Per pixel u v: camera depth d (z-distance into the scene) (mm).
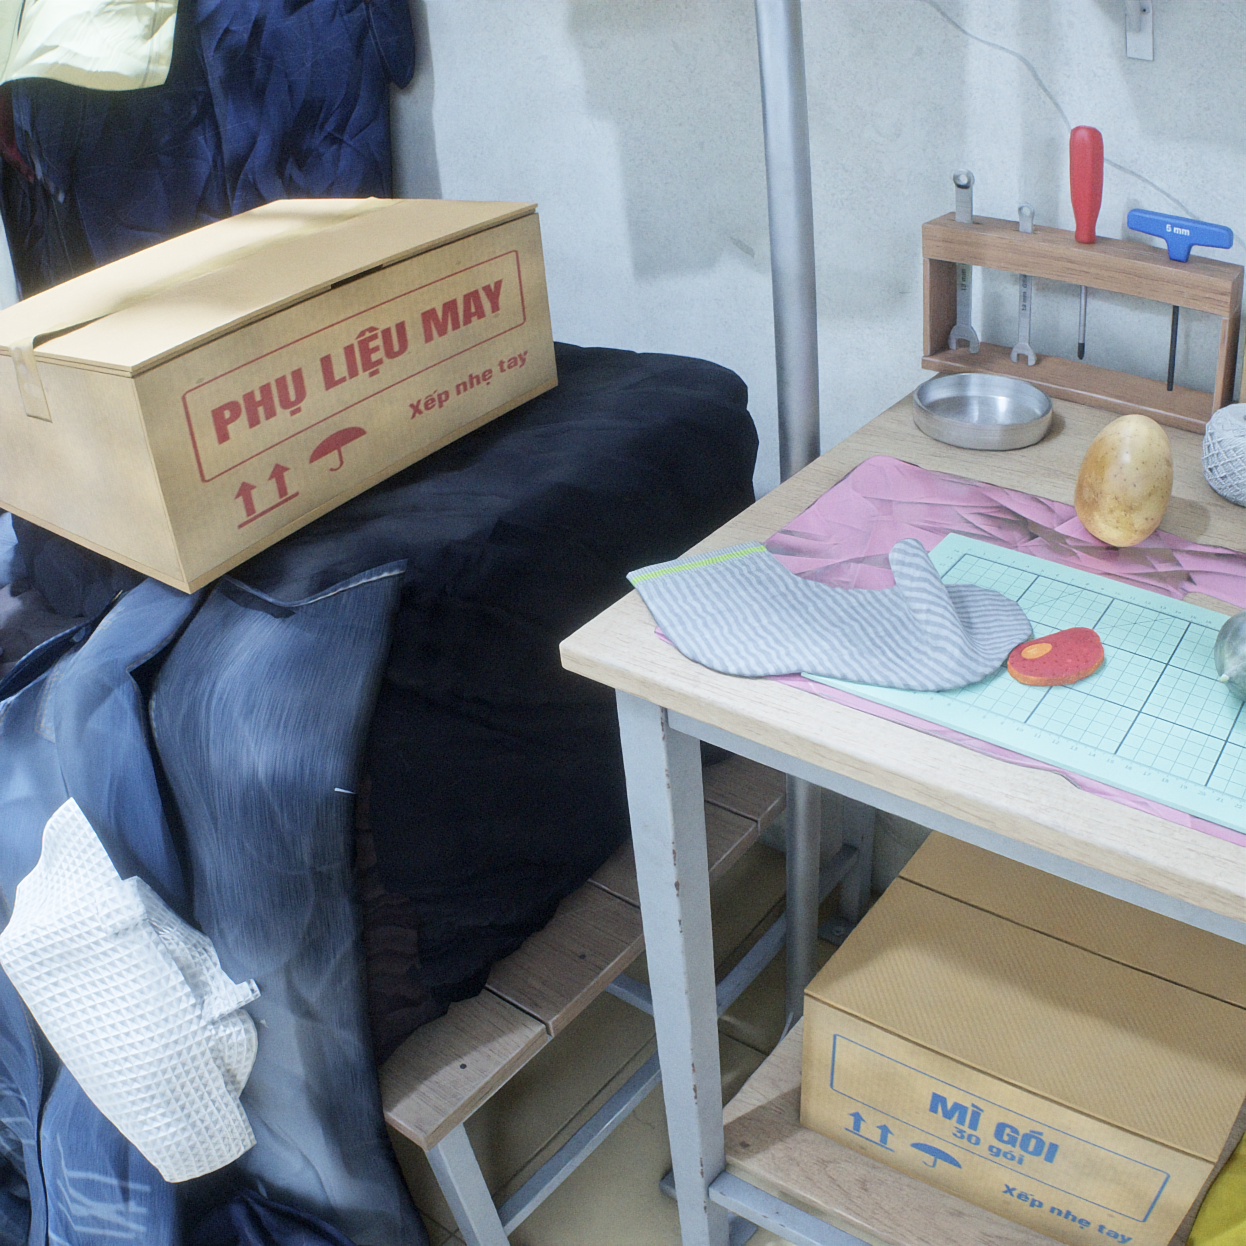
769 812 1108
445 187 1385
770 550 740
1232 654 540
